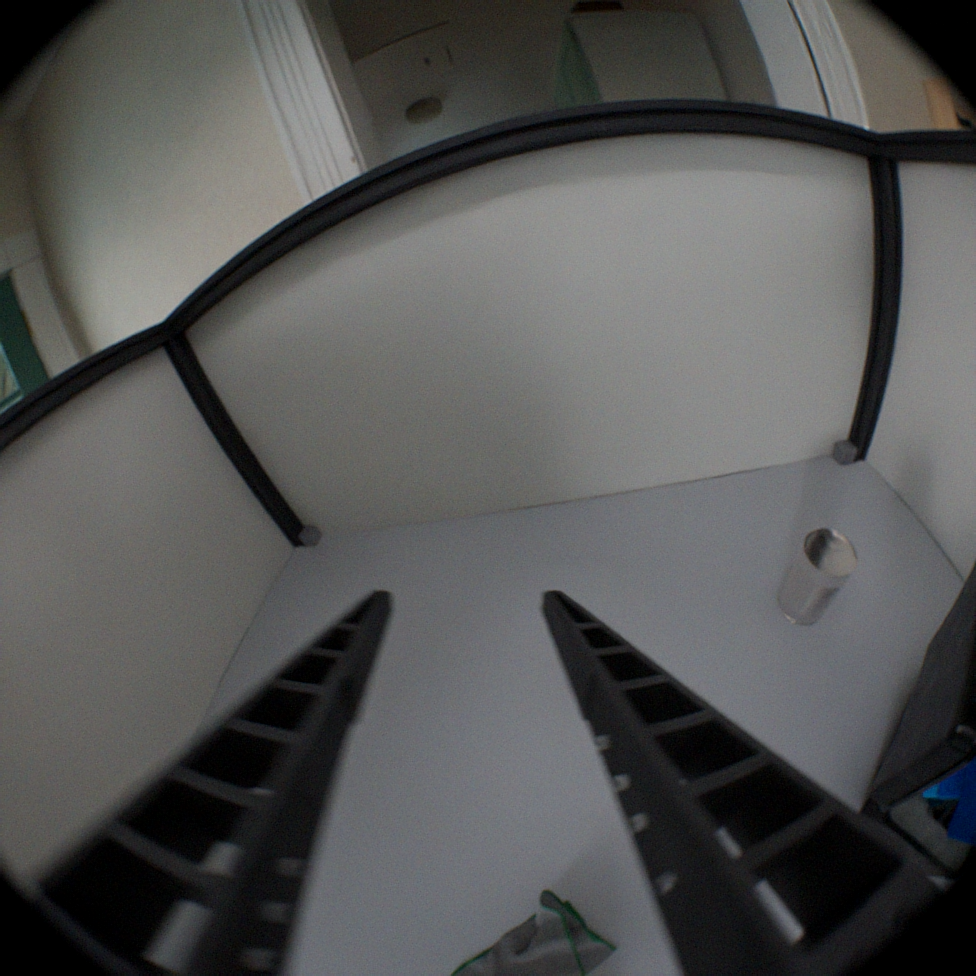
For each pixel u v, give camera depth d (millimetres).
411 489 682
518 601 507
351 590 627
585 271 403
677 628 387
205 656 491
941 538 238
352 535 772
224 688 488
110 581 348
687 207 318
